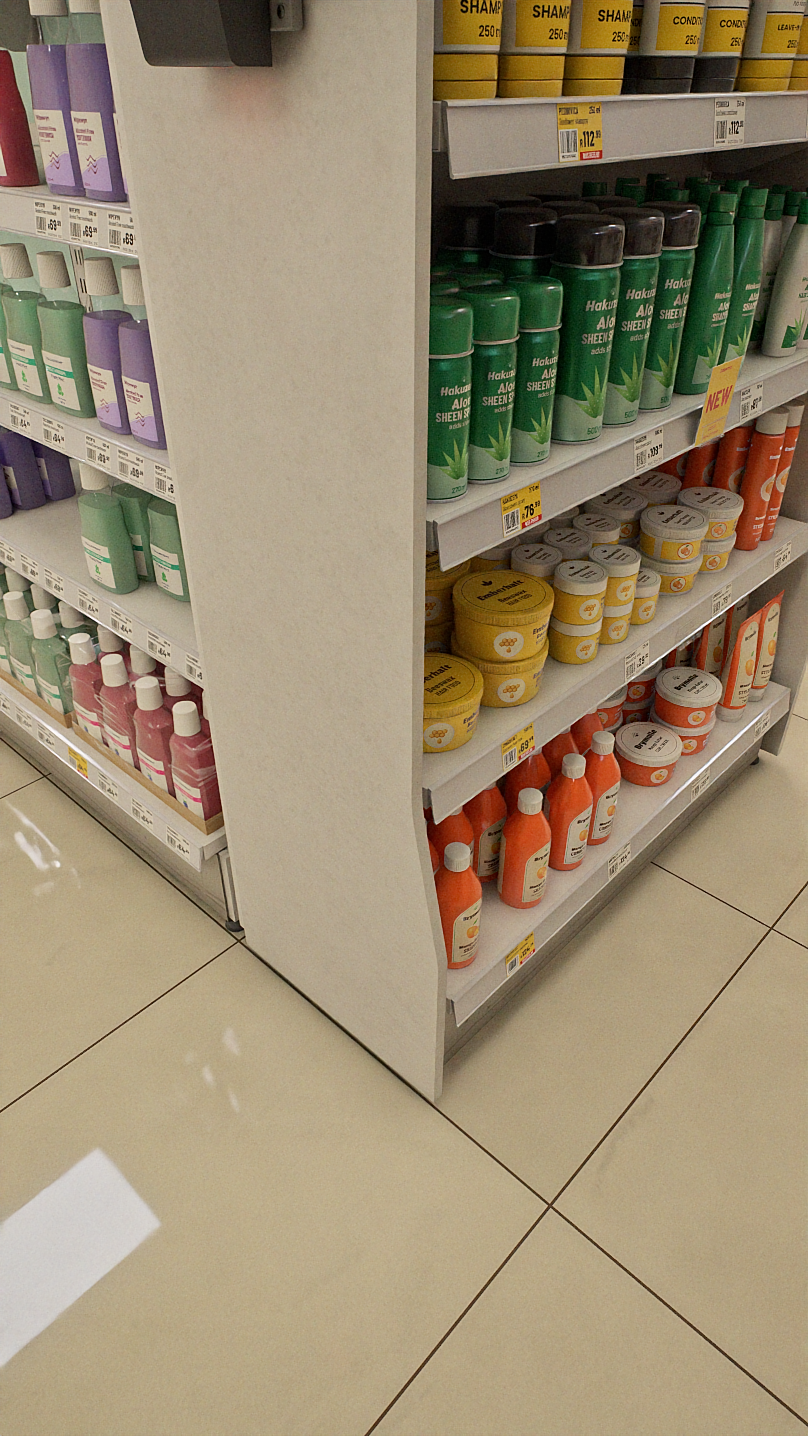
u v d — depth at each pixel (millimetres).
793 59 994
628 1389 948
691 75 834
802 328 1265
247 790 1172
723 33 855
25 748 1799
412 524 752
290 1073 1246
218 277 787
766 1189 1118
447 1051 1228
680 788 1444
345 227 667
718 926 1461
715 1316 1004
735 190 1113
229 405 854
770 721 1649
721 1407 936
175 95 730
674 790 1443
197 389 878
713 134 848
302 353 756
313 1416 929
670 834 1577
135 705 1331
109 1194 1112
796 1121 1190
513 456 893
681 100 800
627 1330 993
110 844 1614
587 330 884
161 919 1471
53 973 1383
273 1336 987
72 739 1550
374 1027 1212
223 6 591
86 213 993
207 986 1364
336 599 867
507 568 1196
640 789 1445
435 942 1016
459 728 1001
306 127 653
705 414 1042
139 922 1466
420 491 741
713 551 1347
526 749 1072
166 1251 1058
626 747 1440
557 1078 1241
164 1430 919
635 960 1405
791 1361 969
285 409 801
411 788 915
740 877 1550
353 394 735
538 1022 1313
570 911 1276
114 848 1605
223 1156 1151
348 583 844
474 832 1223
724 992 1357
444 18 632
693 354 1066
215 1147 1160
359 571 826
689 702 1448
